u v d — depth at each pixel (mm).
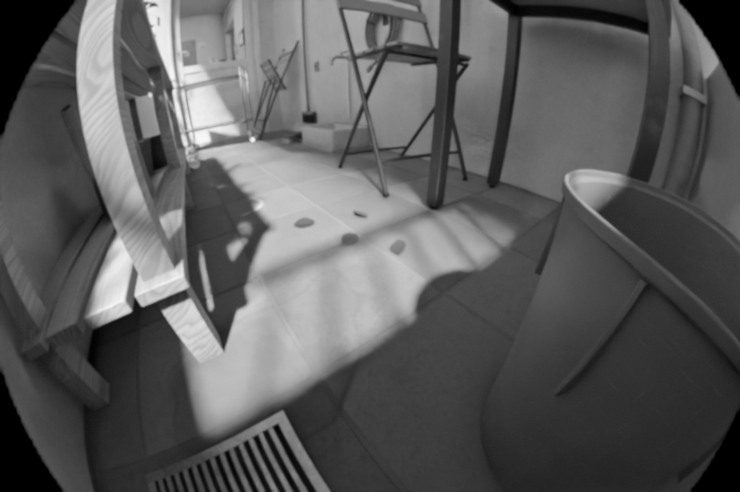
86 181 423
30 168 167
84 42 78
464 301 420
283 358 326
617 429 75
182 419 235
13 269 94
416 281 466
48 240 232
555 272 134
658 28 146
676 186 425
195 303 278
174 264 242
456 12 444
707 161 302
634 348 71
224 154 1652
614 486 76
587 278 99
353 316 394
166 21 1429
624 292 76
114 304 186
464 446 229
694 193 392
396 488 197
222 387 281
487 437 215
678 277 158
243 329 365
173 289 227
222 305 407
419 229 638
